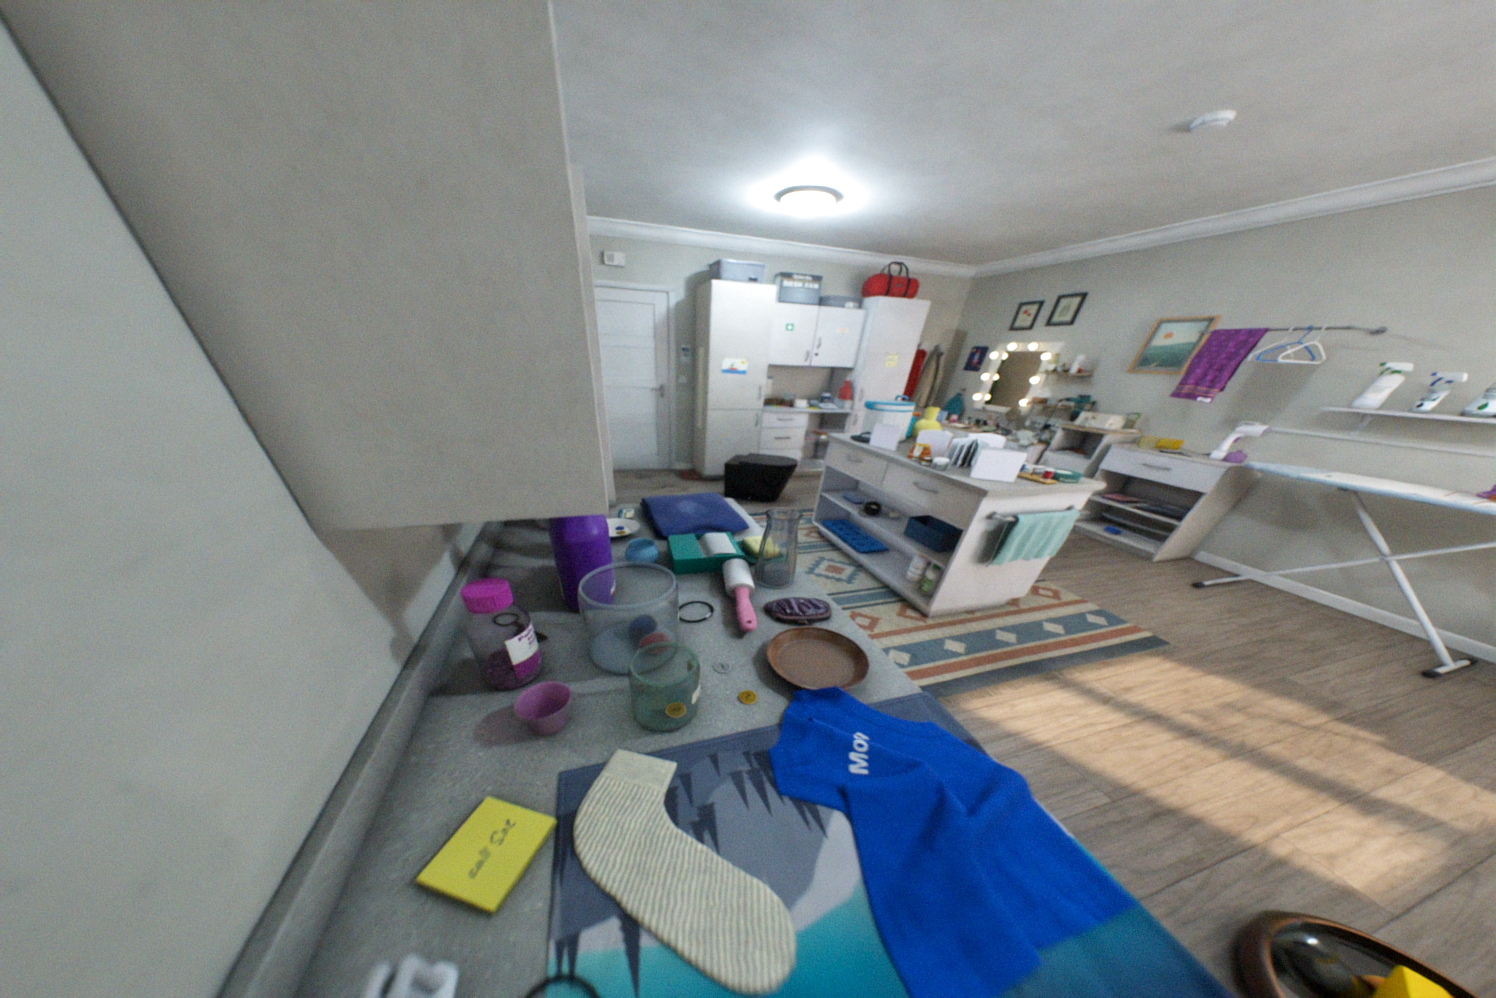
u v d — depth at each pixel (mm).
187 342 291
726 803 424
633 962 311
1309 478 1990
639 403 3935
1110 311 3080
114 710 224
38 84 224
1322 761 1346
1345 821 1165
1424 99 1387
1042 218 2639
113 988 210
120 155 244
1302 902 980
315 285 298
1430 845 1114
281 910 295
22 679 191
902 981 307
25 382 204
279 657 336
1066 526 1710
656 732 501
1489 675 1785
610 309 3438
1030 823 416
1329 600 2281
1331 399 2206
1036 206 2448
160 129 243
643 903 342
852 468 2386
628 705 538
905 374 3947
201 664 273
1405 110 1447
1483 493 1729
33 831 189
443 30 250
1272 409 2401
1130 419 3041
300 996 289
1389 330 2024
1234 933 920
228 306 292
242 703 299
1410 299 1964
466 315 331
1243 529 2566
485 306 331
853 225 2939
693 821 407
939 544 1927
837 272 3741
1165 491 2890
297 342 312
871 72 1375
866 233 3110
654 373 3818
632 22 1210
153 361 266
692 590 805
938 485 1793
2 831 180
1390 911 971
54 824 196
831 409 3977
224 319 295
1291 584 2402
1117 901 355
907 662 1704
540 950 316
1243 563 2583
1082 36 1188
